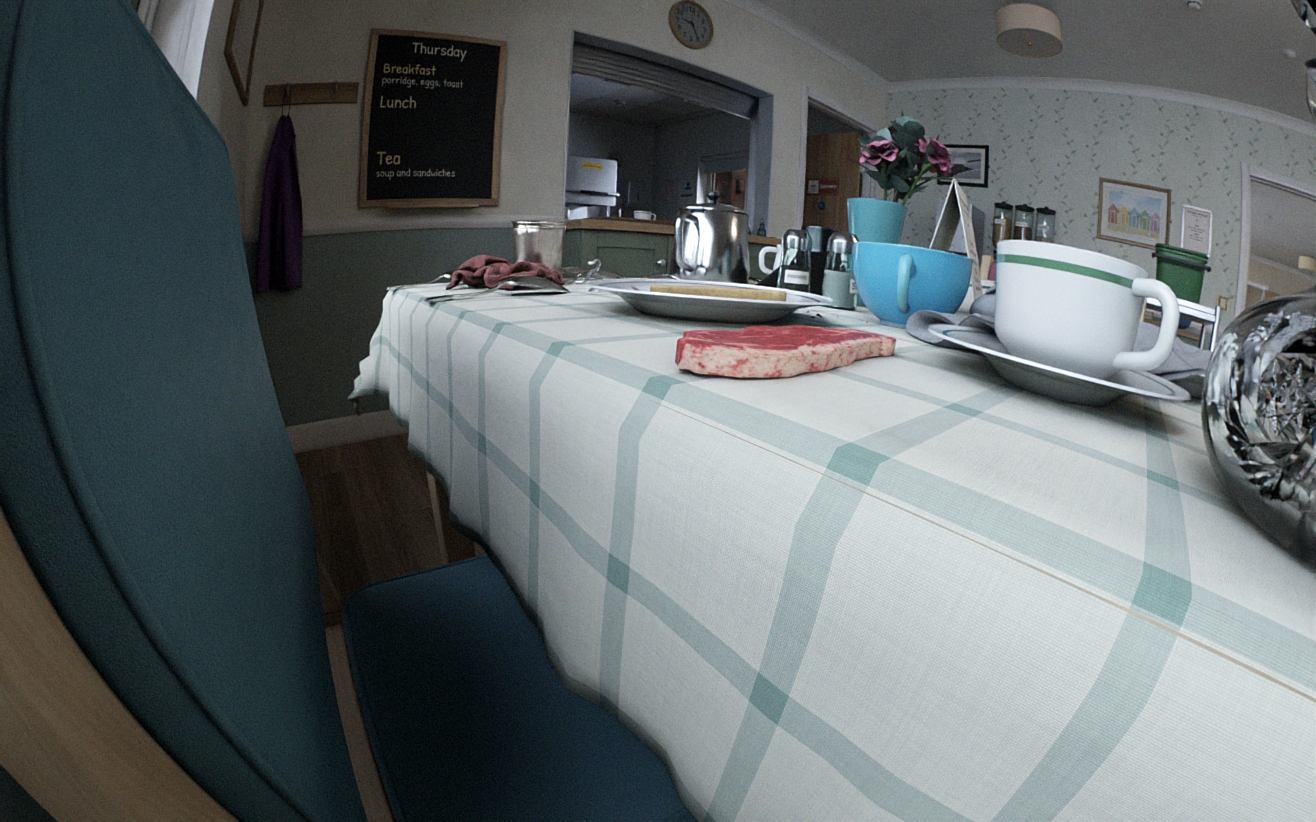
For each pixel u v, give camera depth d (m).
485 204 2.050
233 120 1.060
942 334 0.223
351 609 0.435
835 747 0.108
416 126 1.758
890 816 0.092
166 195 0.122
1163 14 1.019
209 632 0.105
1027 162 2.773
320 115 1.513
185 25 0.546
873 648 0.099
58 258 0.057
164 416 0.109
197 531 0.117
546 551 0.234
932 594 0.087
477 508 0.317
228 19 0.722
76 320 0.066
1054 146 2.557
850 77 3.231
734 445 0.137
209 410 0.148
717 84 2.733
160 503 0.098
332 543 1.282
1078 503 0.087
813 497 0.115
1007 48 1.932
